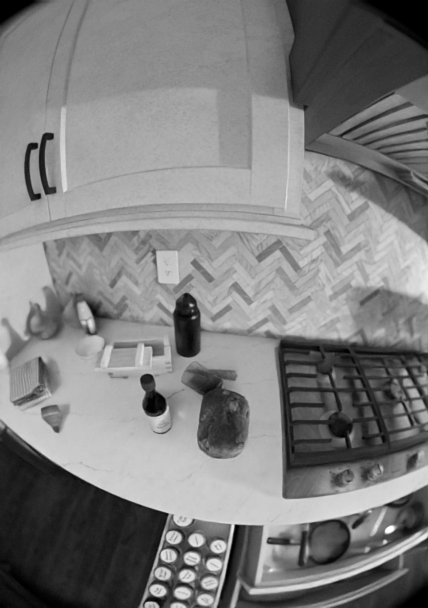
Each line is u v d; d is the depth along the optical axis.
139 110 0.214
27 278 0.692
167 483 0.347
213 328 0.809
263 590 0.162
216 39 0.113
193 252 0.657
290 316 0.712
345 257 0.549
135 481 0.343
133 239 0.669
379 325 0.639
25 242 0.382
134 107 0.210
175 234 0.635
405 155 0.202
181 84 0.181
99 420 0.472
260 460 0.391
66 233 0.352
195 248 0.649
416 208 0.366
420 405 0.393
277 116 0.187
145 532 0.680
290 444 0.393
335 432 0.394
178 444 0.435
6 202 0.333
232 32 0.097
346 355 0.610
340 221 0.495
